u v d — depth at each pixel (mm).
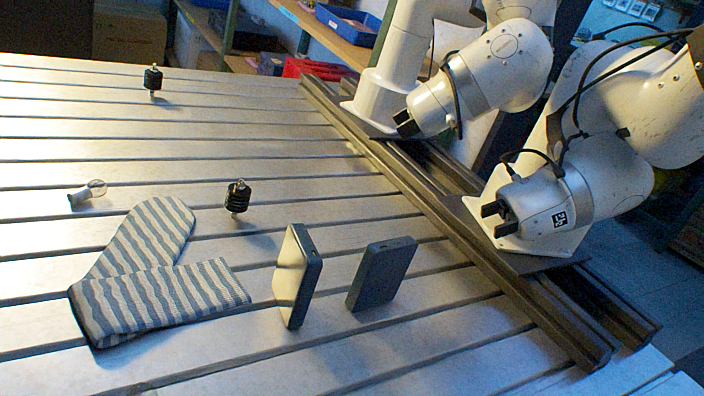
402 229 733
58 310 445
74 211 560
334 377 471
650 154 474
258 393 433
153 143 733
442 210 755
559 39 1403
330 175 814
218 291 511
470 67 527
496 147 1554
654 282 2631
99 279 466
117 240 531
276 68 1991
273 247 609
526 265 657
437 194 772
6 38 2037
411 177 808
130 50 2785
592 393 555
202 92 944
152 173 668
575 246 717
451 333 571
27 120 688
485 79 523
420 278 643
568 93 613
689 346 2211
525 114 1530
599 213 525
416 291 618
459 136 507
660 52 476
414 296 609
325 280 586
